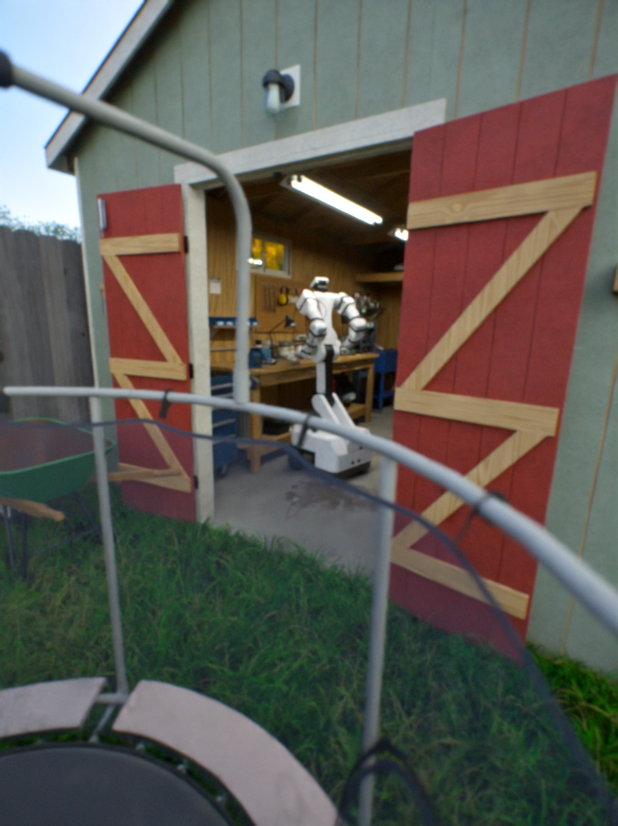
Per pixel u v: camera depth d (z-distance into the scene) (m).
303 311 3.334
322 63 1.755
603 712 1.354
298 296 4.835
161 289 2.398
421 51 1.549
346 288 5.795
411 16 1.546
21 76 0.465
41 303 2.874
